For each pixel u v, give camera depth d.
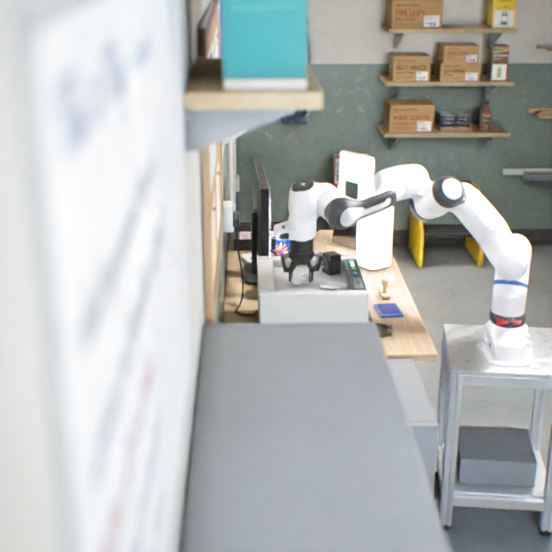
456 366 3.076
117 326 0.630
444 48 5.507
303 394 1.553
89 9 0.528
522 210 6.161
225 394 1.554
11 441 0.364
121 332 0.650
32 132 0.391
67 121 0.462
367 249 3.603
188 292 1.363
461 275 5.690
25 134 0.392
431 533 1.193
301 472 1.329
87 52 0.521
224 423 1.462
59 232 0.440
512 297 3.086
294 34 1.320
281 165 6.017
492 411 4.078
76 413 0.479
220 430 1.441
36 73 0.395
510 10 5.433
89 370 0.519
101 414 0.559
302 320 2.892
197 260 1.683
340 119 5.921
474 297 5.348
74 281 0.477
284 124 5.924
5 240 0.359
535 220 6.188
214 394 1.554
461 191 2.963
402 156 6.015
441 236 5.746
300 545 1.170
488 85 5.567
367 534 1.192
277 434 1.430
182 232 1.252
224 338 1.767
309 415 1.486
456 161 6.034
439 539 1.181
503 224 3.040
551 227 6.207
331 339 1.762
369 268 3.622
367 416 1.482
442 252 6.097
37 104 0.396
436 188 2.950
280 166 6.020
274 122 5.918
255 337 1.772
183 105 1.325
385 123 5.816
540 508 3.196
